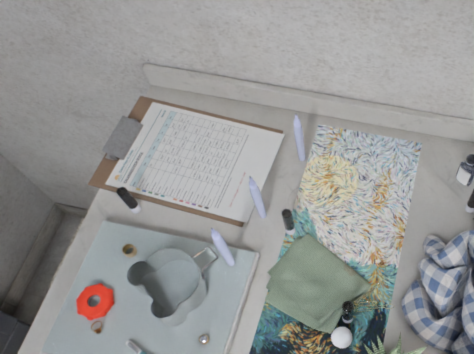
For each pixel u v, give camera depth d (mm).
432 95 915
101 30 958
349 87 946
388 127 1001
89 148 1418
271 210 924
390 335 824
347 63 890
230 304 821
